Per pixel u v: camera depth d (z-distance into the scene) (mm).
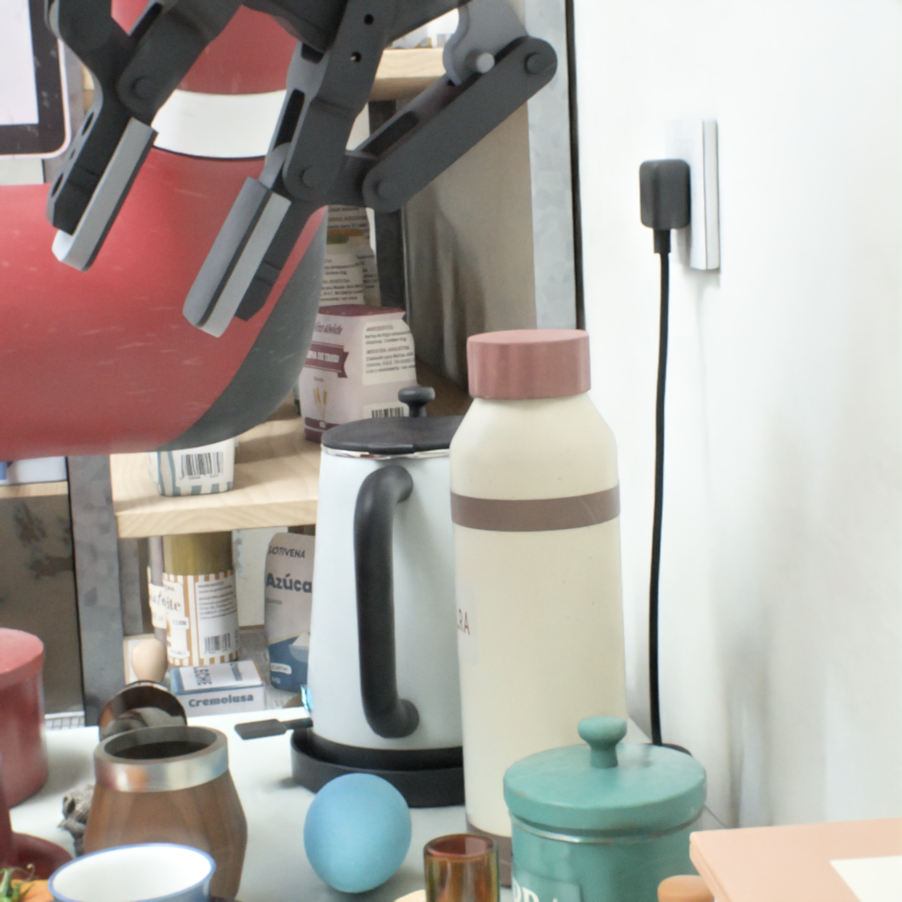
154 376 990
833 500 1001
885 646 944
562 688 1088
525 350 1074
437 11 494
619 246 1412
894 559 924
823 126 980
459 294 2151
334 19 485
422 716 1254
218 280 495
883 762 959
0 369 964
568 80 1507
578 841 946
